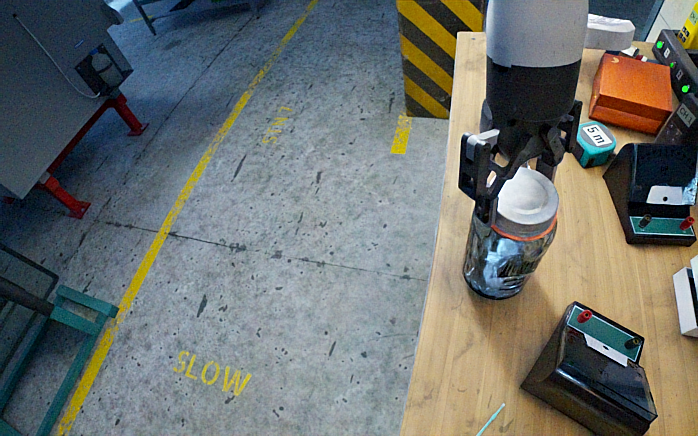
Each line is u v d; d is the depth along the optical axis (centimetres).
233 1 333.6
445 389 39.5
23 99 161.2
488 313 43.7
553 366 31.5
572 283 43.3
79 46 186.3
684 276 37.9
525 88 23.8
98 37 197.1
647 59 62.2
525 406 36.4
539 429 34.7
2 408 139.6
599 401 28.2
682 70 56.1
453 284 47.0
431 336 43.6
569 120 30.0
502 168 29.4
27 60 159.5
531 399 36.7
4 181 157.8
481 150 26.6
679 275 39.0
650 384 34.3
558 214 49.5
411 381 41.0
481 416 36.9
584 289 42.5
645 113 51.8
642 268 42.0
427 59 166.0
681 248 42.2
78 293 167.5
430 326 44.4
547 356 35.8
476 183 28.6
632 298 40.2
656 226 43.0
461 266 48.3
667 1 78.1
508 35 22.3
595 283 42.5
